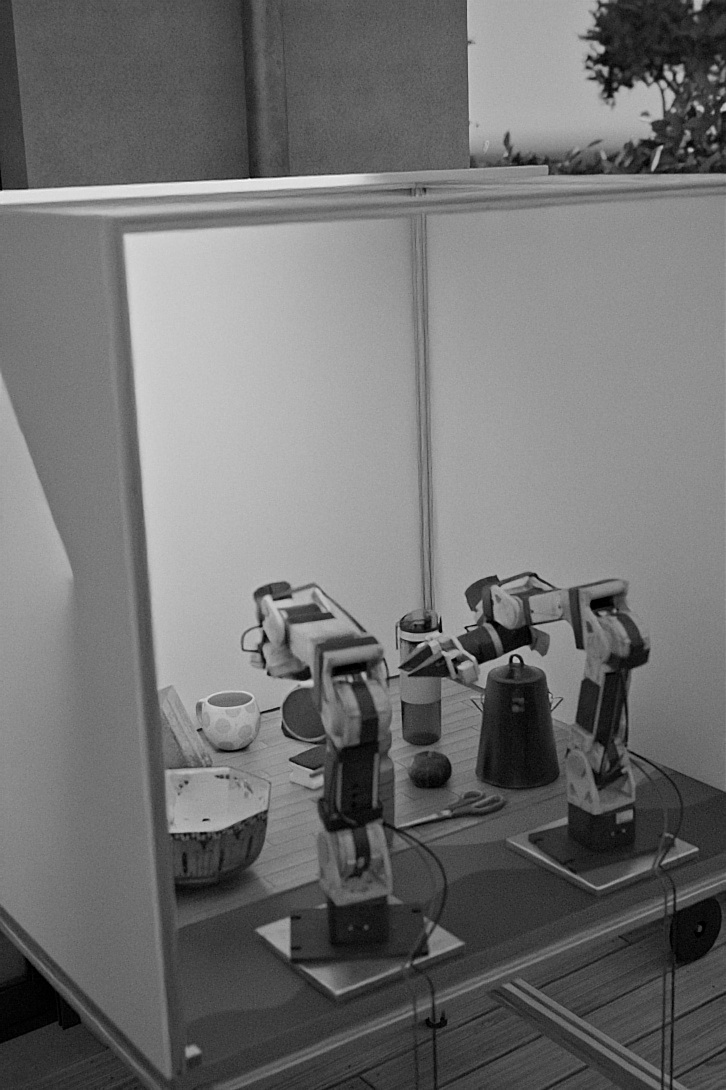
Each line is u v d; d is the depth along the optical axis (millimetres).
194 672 2731
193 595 2698
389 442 2881
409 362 2871
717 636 2367
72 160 2750
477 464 2803
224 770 2284
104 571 1612
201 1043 1783
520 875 2163
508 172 2457
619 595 2141
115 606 1604
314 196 2682
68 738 1791
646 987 3307
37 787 1914
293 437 2755
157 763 1629
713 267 2242
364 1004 1865
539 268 2565
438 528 2943
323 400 2776
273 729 2739
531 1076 3007
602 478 2525
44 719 1848
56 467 1674
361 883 1968
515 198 1762
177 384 2599
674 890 2095
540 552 2695
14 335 1710
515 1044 3116
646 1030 3148
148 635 1591
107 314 1494
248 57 2854
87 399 1571
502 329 2675
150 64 2807
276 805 2420
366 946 1940
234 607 2753
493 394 2728
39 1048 3164
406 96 3173
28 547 1791
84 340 1551
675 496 2390
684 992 3282
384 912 1939
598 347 2478
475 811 2353
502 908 2072
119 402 1519
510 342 2663
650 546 2457
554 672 2721
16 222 1647
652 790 2428
